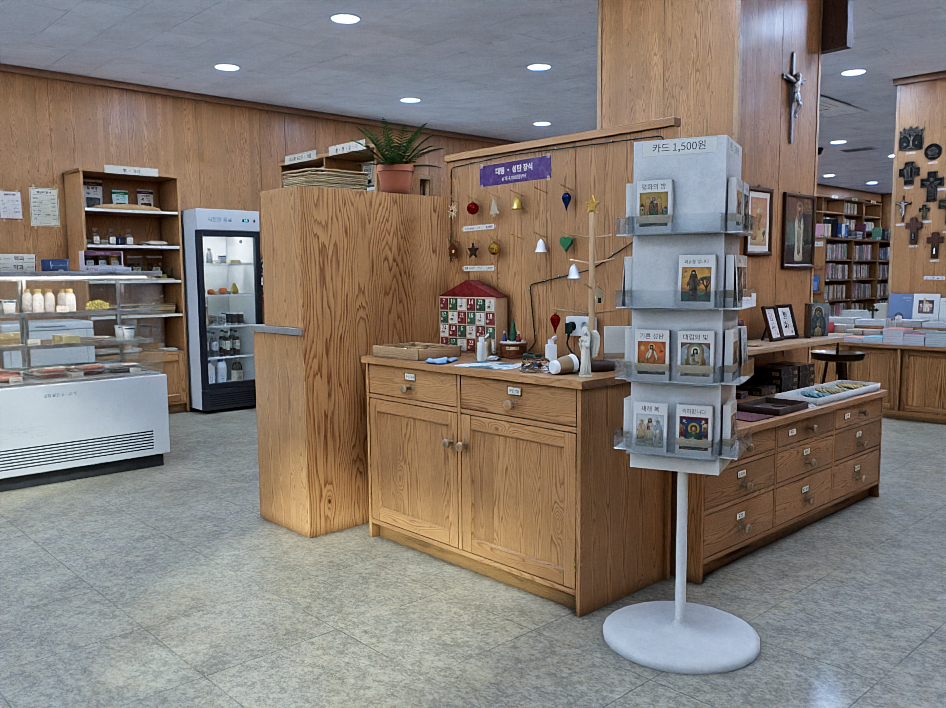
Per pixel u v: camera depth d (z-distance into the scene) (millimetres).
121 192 6728
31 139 6321
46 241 6445
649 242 2360
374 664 2407
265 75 6550
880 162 12063
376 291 3720
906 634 2578
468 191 3665
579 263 3233
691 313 2325
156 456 4951
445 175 9219
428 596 2913
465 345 3627
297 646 2528
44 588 3017
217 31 5365
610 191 3096
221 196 7414
